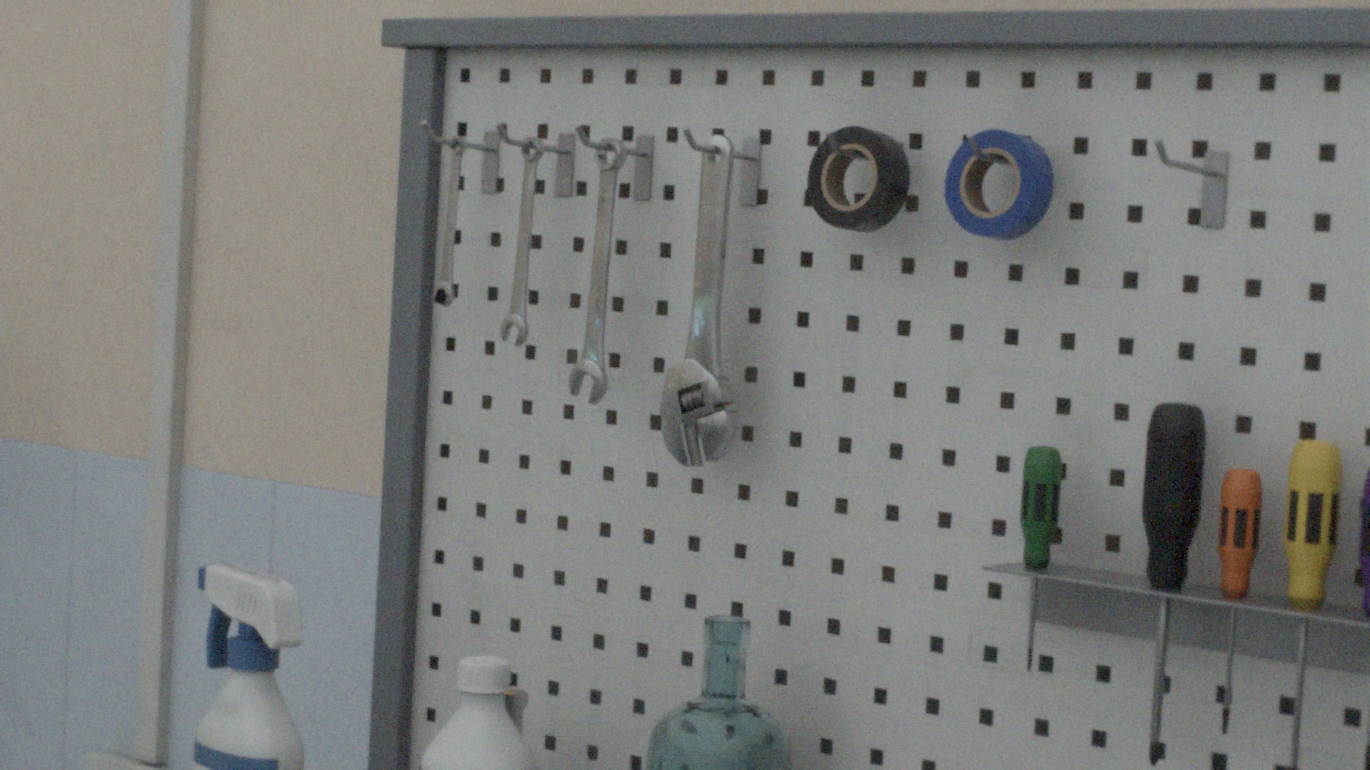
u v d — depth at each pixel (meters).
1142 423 1.456
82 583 2.136
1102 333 1.473
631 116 1.700
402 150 1.819
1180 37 1.419
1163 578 1.402
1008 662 1.514
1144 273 1.455
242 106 2.006
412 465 1.817
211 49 2.029
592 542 1.724
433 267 1.816
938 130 1.544
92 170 2.127
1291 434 1.397
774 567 1.625
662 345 1.684
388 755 1.832
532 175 1.707
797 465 1.613
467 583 1.799
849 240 1.587
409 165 1.815
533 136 1.756
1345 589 1.378
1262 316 1.408
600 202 1.667
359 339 1.922
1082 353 1.481
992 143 1.469
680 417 1.613
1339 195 1.379
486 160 1.782
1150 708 1.454
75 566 2.142
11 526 2.199
